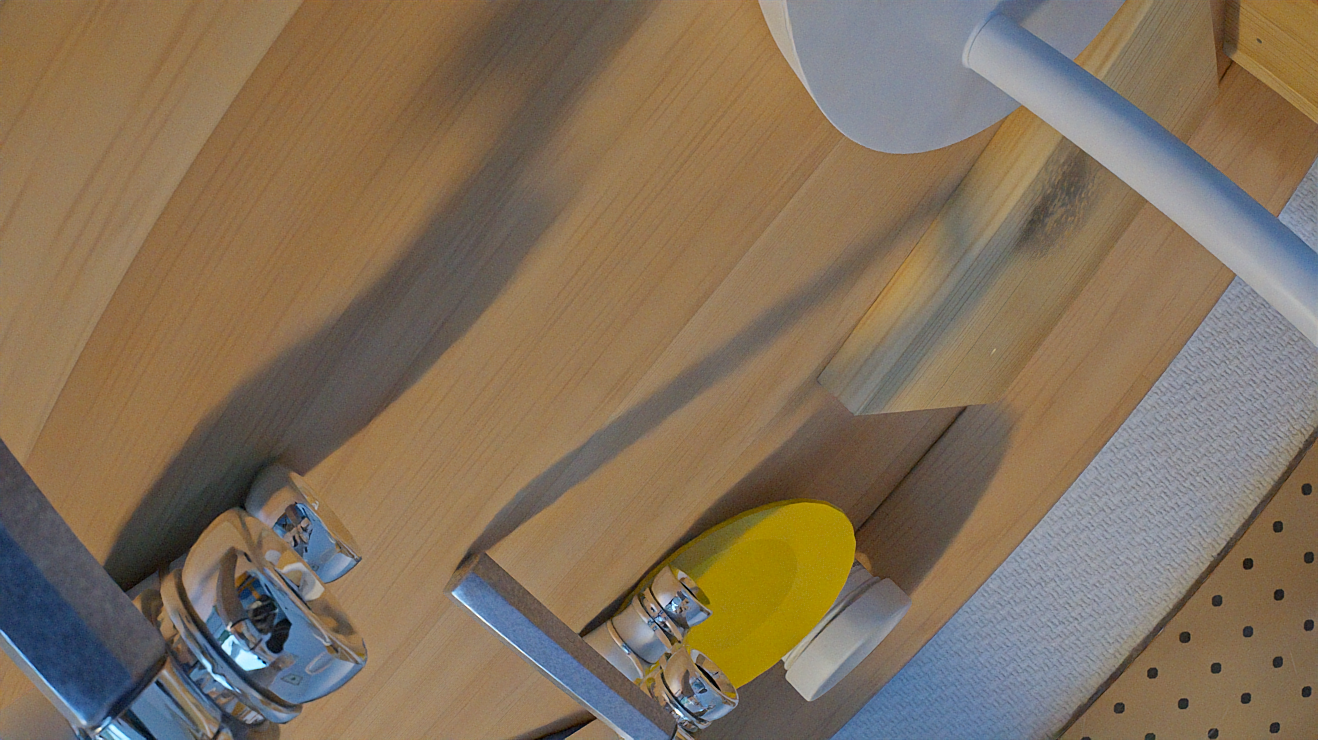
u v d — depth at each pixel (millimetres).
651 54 157
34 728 84
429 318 165
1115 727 448
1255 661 419
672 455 276
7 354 109
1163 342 461
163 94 103
